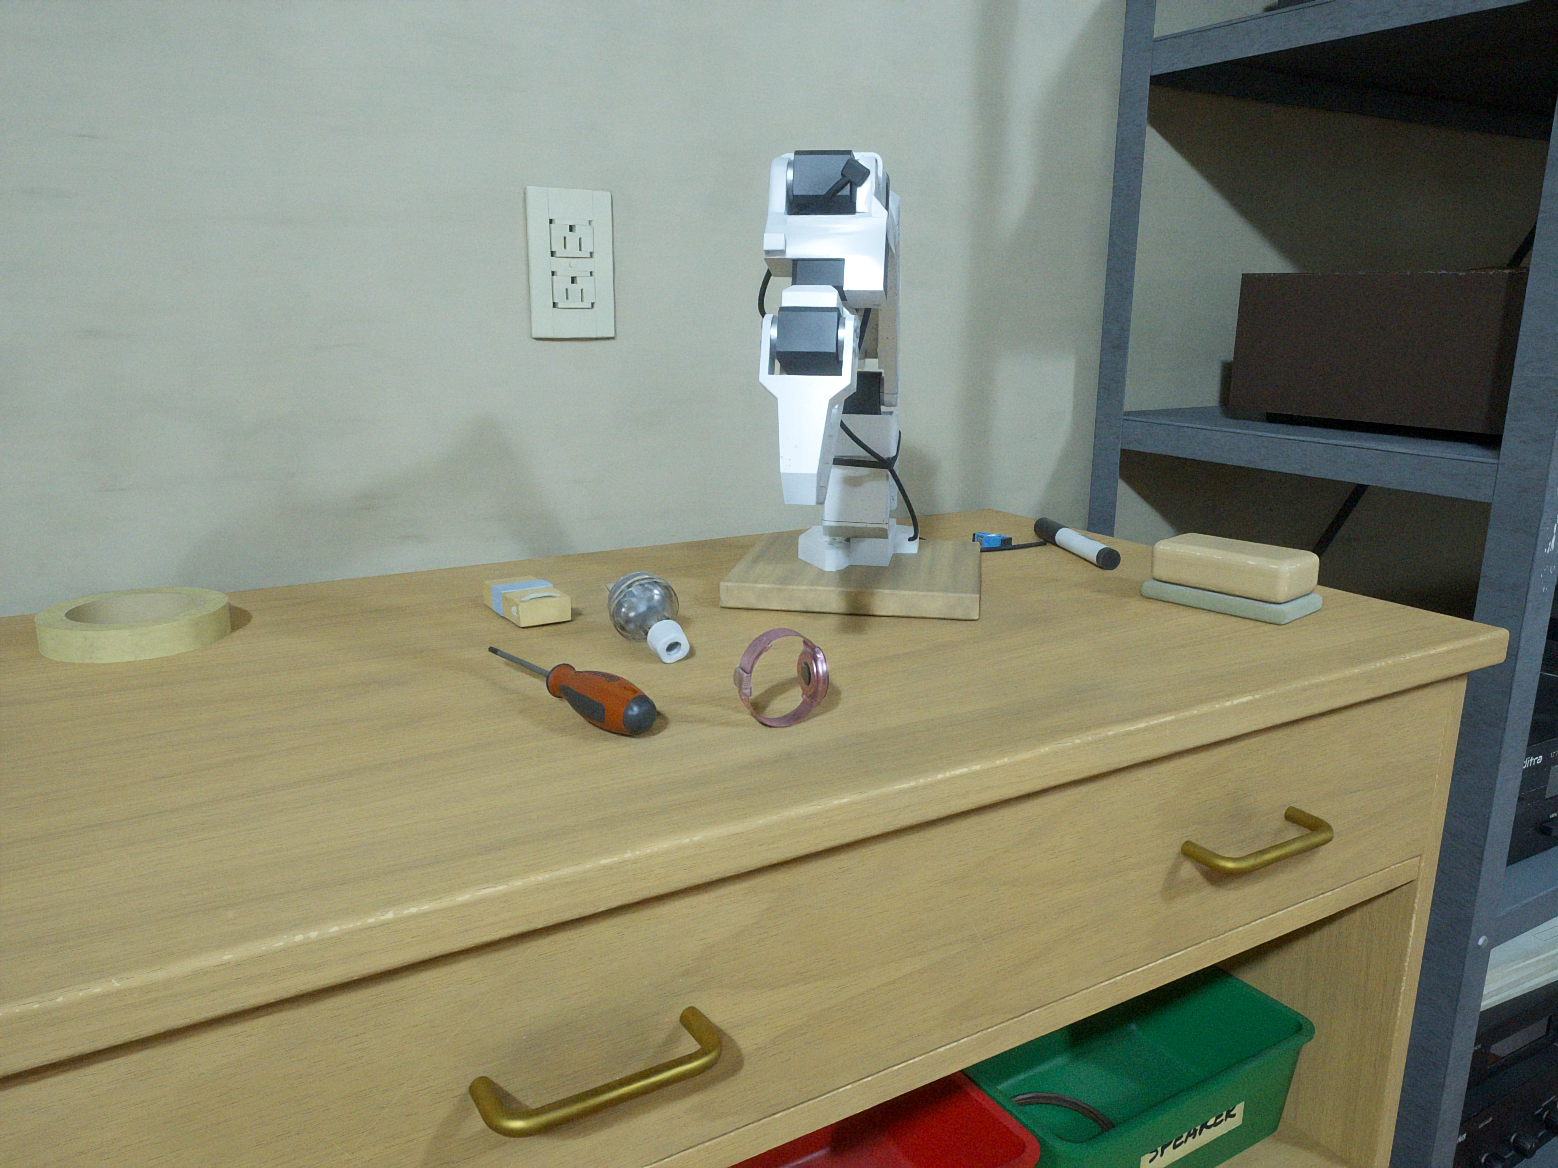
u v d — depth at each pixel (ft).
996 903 1.903
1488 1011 3.874
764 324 1.802
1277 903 2.334
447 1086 1.453
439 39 2.762
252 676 2.122
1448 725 2.544
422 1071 1.430
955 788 1.739
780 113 3.259
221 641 2.333
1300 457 3.405
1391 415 3.365
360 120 2.712
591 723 1.903
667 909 1.568
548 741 1.825
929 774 1.715
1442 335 3.215
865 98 3.388
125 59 2.455
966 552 2.914
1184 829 2.122
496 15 2.817
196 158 2.560
